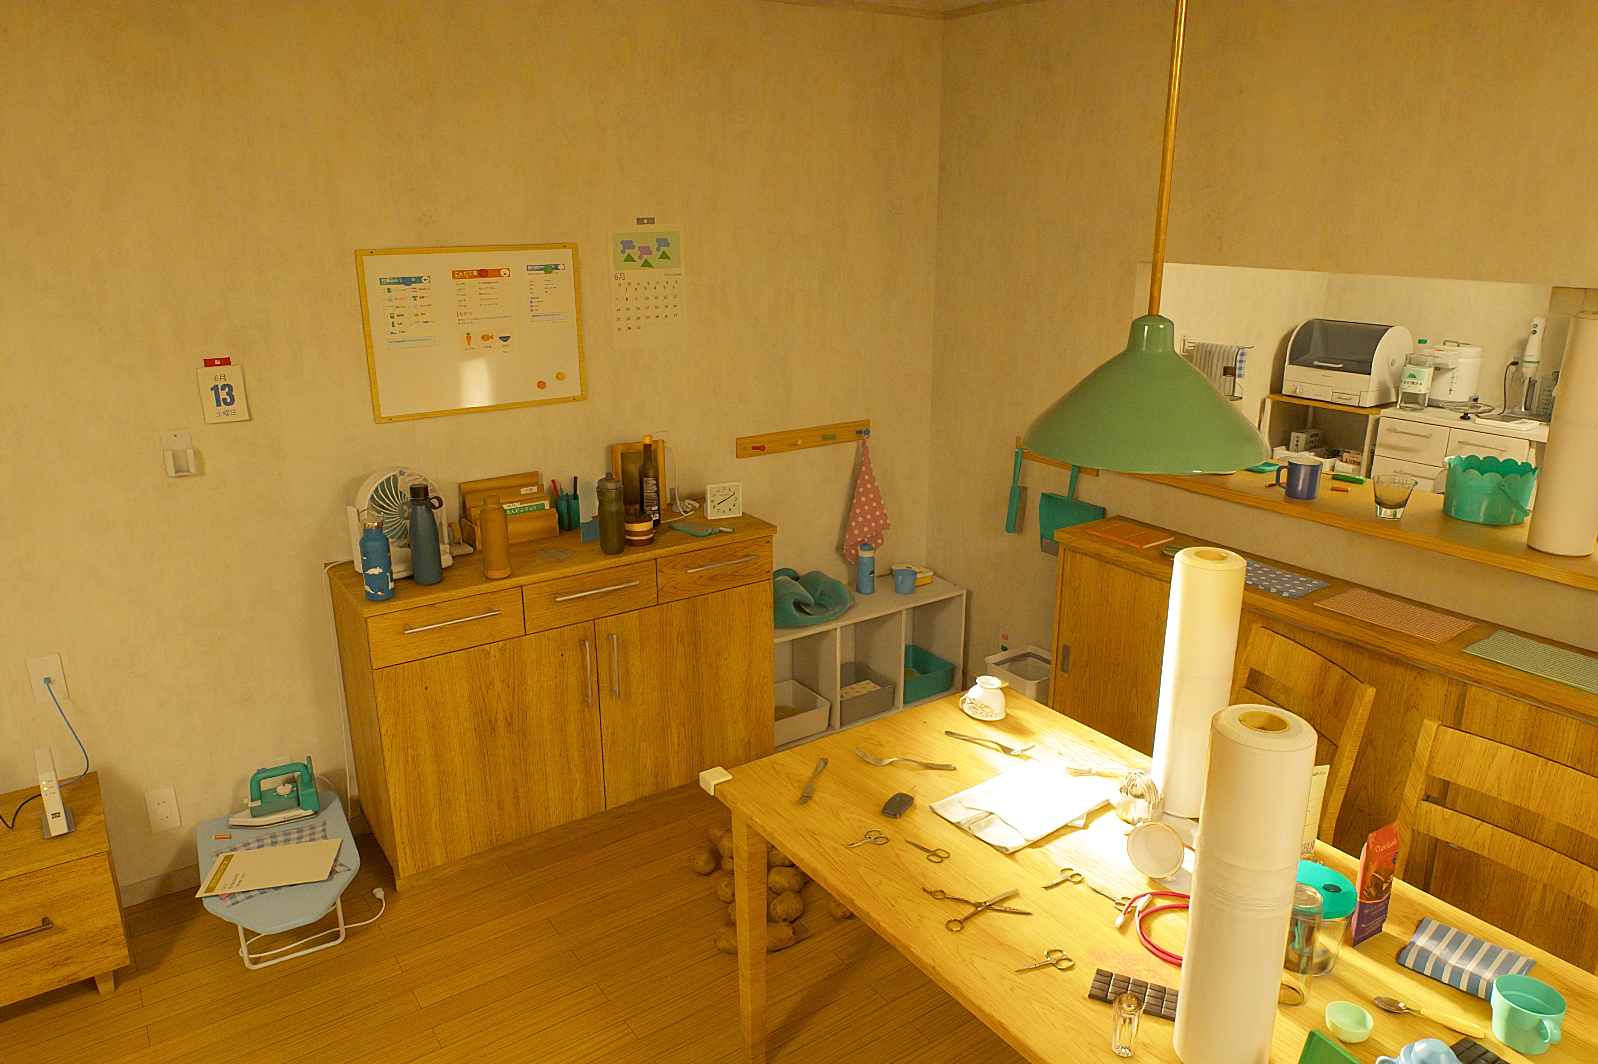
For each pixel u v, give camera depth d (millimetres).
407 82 2863
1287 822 1326
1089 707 3379
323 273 2861
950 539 4196
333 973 2703
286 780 3119
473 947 2795
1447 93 2508
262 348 2823
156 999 2618
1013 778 2178
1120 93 3229
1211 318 4985
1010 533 3800
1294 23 2770
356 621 2839
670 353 3485
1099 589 3264
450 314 3060
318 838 2908
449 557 2978
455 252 3023
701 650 3328
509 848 3177
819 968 2714
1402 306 5156
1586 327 2216
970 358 3938
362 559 2726
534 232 3146
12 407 2556
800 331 3743
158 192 2615
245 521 2900
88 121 2507
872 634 4096
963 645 4144
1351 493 2822
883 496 4135
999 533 3968
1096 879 1884
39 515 2638
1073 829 2031
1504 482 2510
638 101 3226
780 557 3930
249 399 2834
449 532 3121
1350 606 2707
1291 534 3018
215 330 2753
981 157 3728
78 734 2800
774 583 3775
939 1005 2590
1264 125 2881
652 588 3177
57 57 2448
